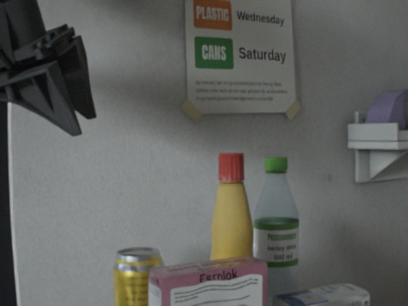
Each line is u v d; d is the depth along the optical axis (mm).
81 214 694
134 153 731
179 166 769
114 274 628
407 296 1086
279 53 851
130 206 731
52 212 672
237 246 603
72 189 686
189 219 781
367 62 979
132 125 728
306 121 896
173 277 490
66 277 684
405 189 1058
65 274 684
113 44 708
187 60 765
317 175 914
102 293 712
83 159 693
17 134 644
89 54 691
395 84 1029
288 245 713
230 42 802
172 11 753
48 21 657
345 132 949
